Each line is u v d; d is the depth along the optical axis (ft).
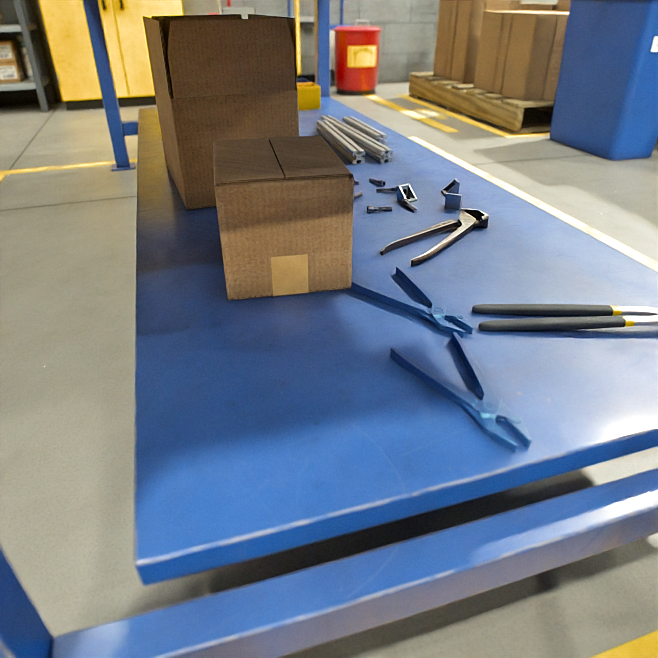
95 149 7.505
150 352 1.957
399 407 1.693
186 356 1.935
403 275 2.424
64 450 2.513
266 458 1.509
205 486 1.422
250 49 2.899
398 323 2.123
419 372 1.805
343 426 1.620
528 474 1.515
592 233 4.781
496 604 1.867
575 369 1.859
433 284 2.407
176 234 2.921
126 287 3.922
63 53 9.553
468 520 2.173
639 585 1.918
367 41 10.762
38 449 2.518
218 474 1.458
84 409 2.765
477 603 1.871
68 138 8.127
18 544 2.074
